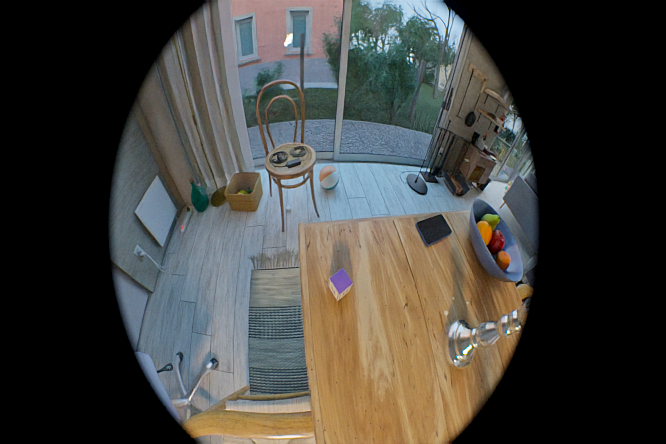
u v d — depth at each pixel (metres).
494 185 2.331
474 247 0.359
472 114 1.361
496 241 0.341
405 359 0.249
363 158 1.963
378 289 0.337
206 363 0.658
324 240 0.402
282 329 0.931
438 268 0.364
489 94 1.109
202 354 0.740
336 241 0.402
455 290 0.325
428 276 0.352
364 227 0.429
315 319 0.299
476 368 0.204
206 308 0.928
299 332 0.932
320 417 0.194
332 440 0.168
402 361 0.247
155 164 0.951
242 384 0.698
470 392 0.177
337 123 1.613
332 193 1.630
